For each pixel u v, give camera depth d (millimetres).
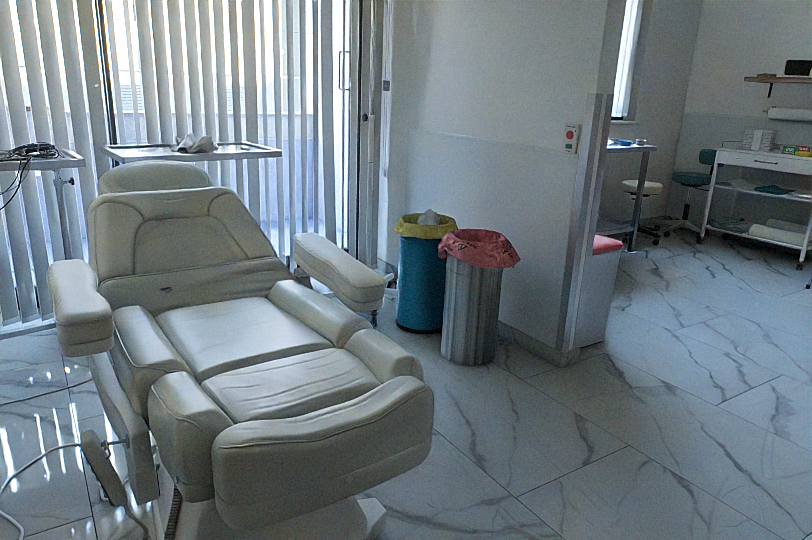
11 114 2789
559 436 2313
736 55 5372
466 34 3152
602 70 2488
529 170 2888
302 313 1725
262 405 1206
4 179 2849
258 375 1329
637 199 4876
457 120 3310
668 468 2144
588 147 2572
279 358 1456
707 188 5760
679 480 2080
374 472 1186
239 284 1916
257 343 1502
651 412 2515
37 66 2817
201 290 1847
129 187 2121
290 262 3793
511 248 2803
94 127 2995
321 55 3591
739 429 2414
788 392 2735
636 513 1908
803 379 2868
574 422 2415
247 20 3274
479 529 1811
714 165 5180
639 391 2687
